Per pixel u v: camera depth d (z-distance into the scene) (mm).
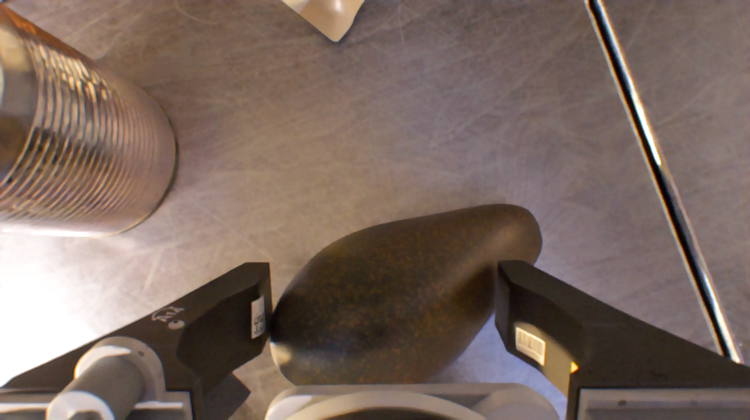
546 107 232
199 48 240
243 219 233
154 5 242
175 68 240
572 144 230
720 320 224
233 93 238
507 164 231
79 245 235
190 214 235
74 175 170
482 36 235
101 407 91
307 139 235
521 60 234
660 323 223
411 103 234
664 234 226
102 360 101
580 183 229
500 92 233
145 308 232
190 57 240
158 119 224
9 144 139
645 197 227
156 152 217
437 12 237
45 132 150
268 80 238
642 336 129
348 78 236
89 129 170
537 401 84
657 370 114
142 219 232
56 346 233
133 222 229
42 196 162
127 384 98
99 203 193
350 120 235
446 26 236
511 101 233
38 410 106
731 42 231
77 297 234
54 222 184
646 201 227
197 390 112
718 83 230
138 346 105
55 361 120
